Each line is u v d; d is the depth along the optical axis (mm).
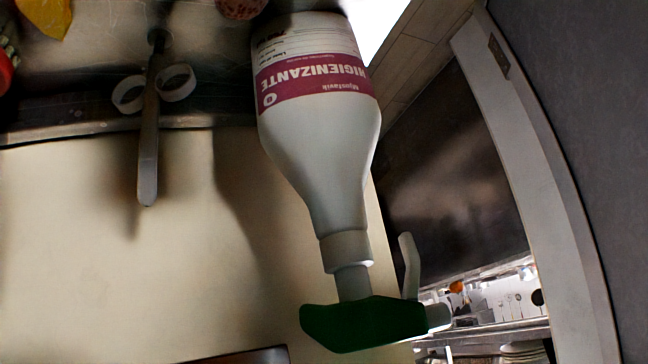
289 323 275
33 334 178
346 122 197
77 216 213
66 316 194
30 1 106
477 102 1138
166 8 171
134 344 215
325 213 199
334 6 214
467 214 1360
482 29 944
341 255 191
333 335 185
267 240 284
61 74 182
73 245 207
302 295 287
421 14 1028
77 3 134
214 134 284
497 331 1601
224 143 287
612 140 559
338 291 199
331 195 200
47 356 180
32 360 173
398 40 1157
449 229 1475
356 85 202
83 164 222
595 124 598
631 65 424
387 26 245
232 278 263
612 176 596
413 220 1714
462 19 1068
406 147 1676
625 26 394
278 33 204
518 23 735
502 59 896
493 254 1259
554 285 971
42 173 202
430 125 1478
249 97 281
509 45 830
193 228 257
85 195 219
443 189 1473
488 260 1287
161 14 174
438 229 1545
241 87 280
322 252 200
